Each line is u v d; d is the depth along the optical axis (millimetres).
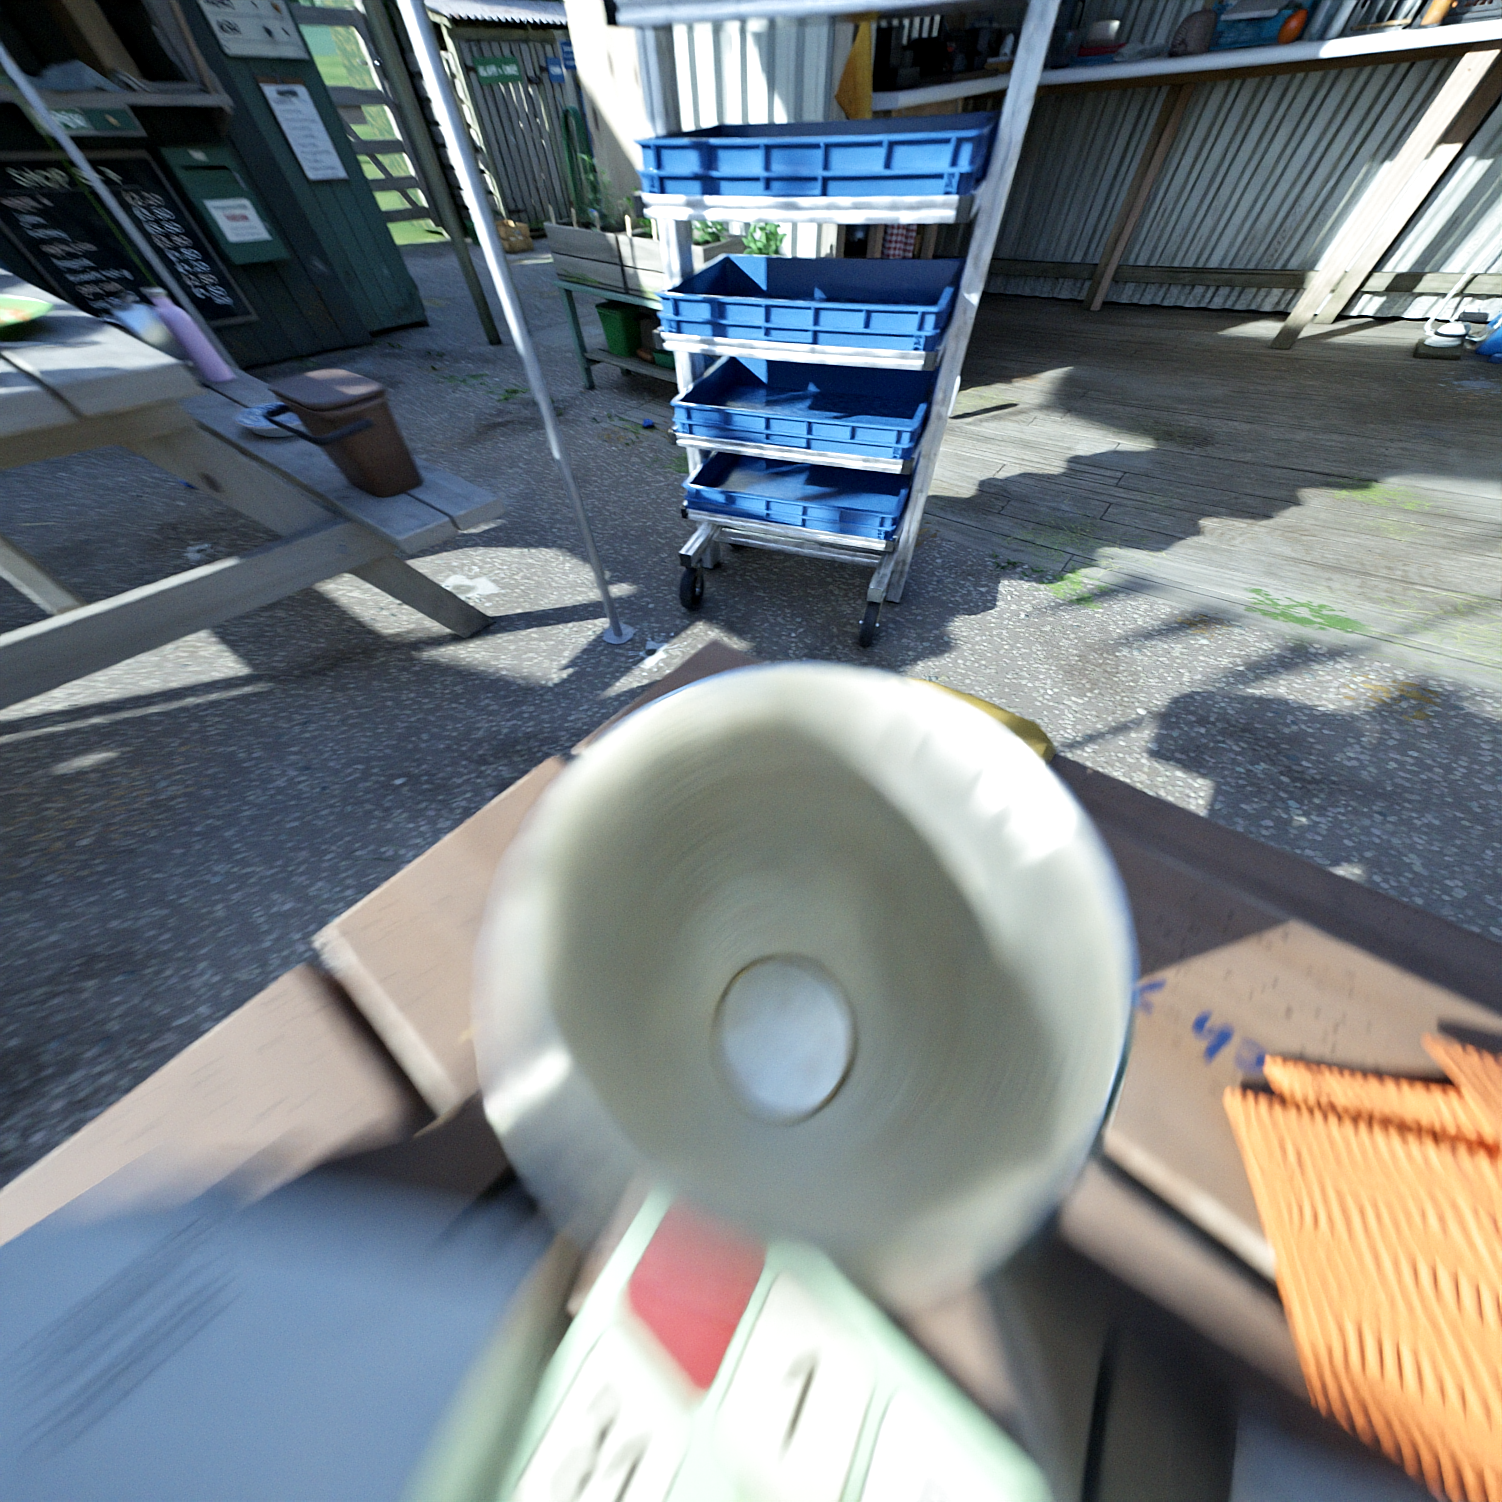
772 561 1772
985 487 2052
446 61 4695
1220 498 1912
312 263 3062
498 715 1336
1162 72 2501
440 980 224
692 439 1246
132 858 1105
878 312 971
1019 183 3385
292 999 222
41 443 845
